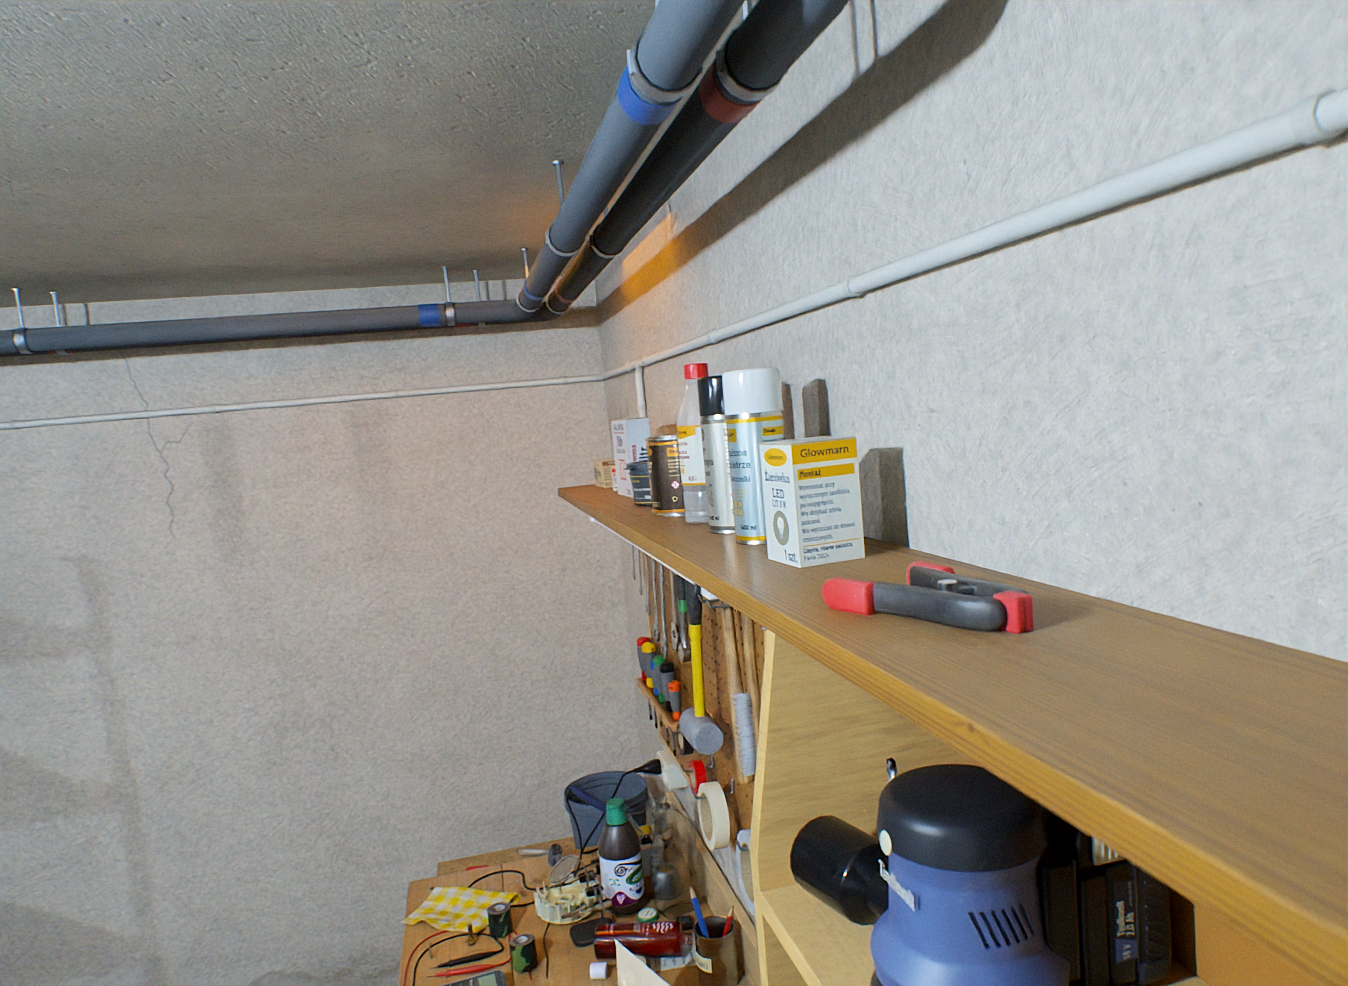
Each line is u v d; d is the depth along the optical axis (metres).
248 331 2.103
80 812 2.359
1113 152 0.576
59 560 2.300
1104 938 0.546
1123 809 0.325
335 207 1.556
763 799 0.710
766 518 0.898
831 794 0.723
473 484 2.518
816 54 0.982
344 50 0.932
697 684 1.541
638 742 2.689
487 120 1.183
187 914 2.440
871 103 0.876
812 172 1.028
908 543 0.906
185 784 2.411
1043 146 0.640
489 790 2.599
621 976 1.473
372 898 2.548
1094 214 0.599
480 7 0.863
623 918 1.880
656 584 2.049
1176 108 0.524
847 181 0.945
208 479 2.363
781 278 1.158
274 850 2.477
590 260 1.550
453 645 2.542
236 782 2.440
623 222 1.258
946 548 0.835
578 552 2.601
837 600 0.660
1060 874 0.535
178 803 2.411
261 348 2.366
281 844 2.480
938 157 0.773
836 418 1.042
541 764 2.627
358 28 0.885
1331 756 0.351
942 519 0.836
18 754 2.315
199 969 2.458
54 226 1.516
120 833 2.385
